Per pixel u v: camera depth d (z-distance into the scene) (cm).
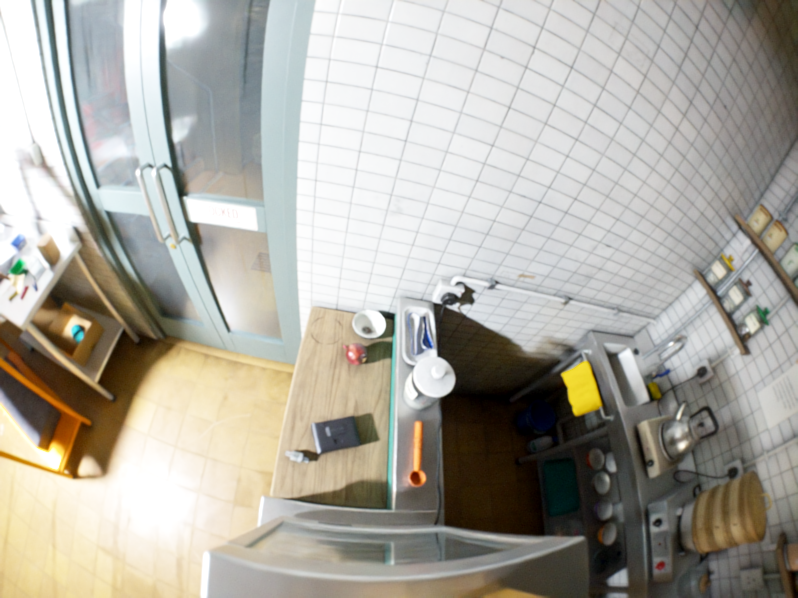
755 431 38.0
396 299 100.8
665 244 74.3
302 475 63.6
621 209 66.8
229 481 104.8
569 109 48.8
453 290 91.1
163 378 126.1
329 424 72.1
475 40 40.7
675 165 52.2
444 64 45.2
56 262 62.7
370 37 41.3
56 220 65.8
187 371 134.4
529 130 54.2
